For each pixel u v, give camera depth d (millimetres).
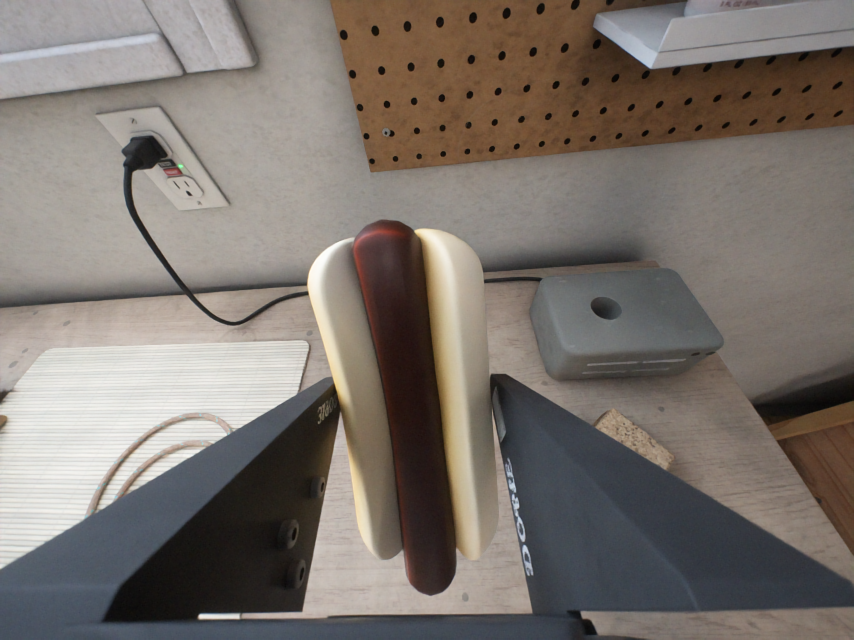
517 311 417
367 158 314
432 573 116
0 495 335
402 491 118
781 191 380
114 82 262
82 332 472
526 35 235
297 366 395
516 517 97
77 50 244
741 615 234
